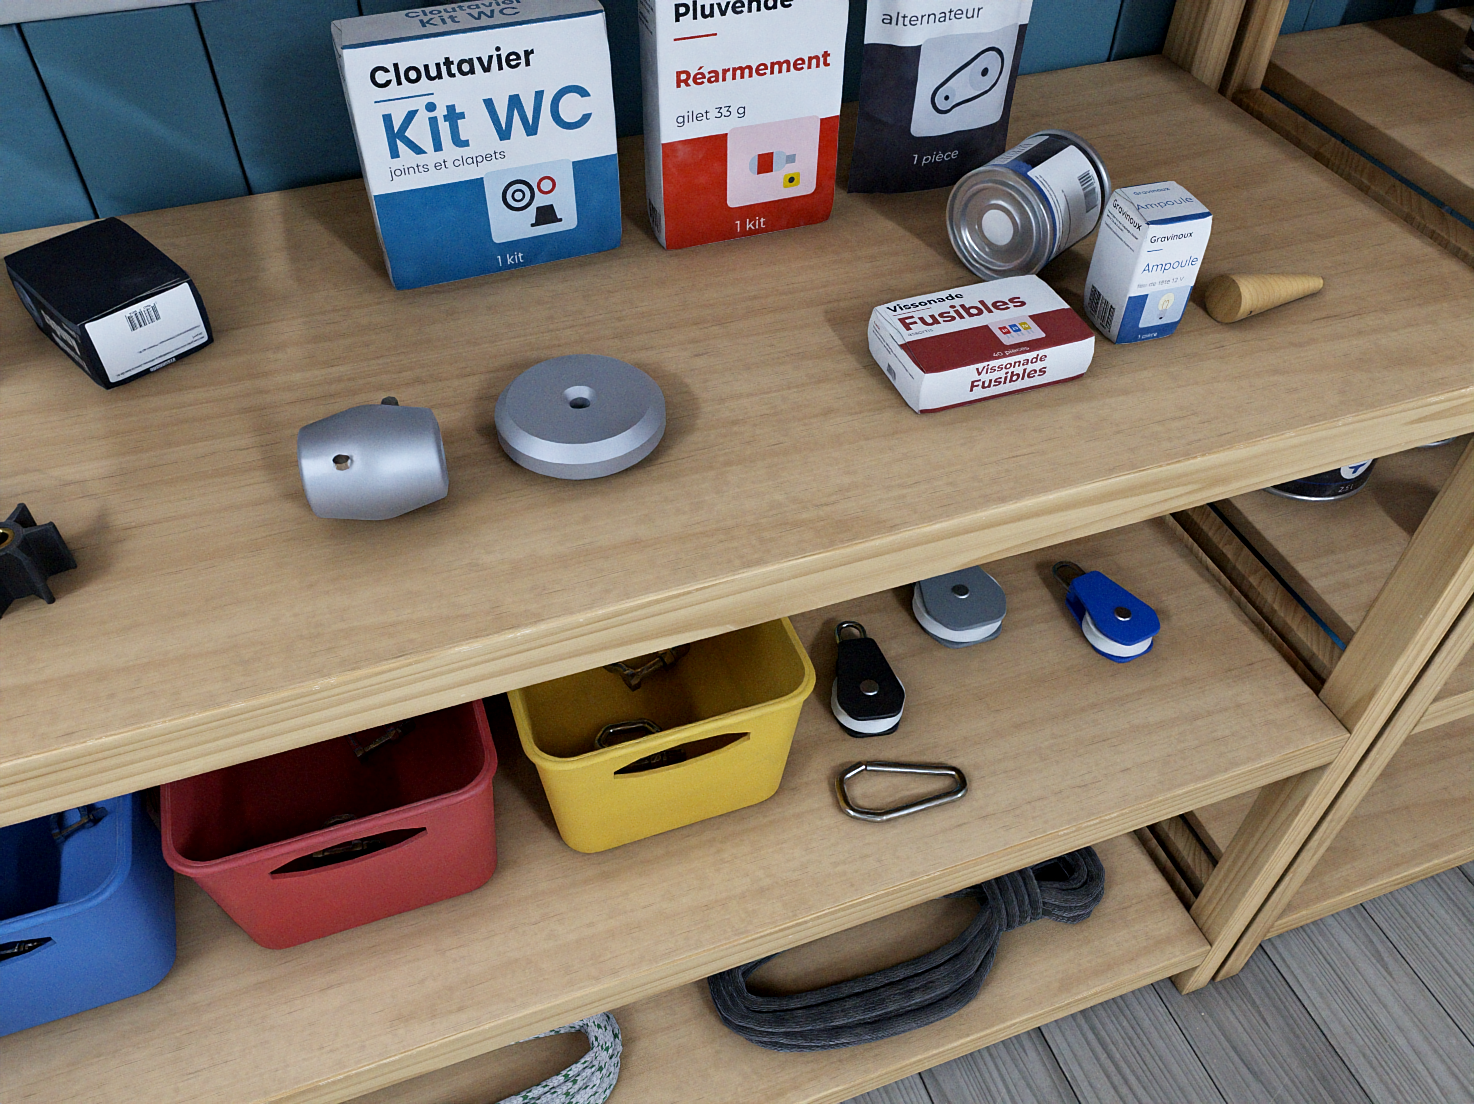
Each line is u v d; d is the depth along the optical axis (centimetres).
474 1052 81.2
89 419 64.0
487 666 54.5
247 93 78.4
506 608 54.8
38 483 60.4
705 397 65.9
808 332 70.4
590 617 54.7
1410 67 97.6
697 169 73.0
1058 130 73.1
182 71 76.1
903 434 63.9
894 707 94.7
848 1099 124.4
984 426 64.4
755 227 77.4
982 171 70.3
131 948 75.8
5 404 64.8
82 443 62.6
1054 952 123.4
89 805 90.2
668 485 60.8
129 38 73.7
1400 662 90.4
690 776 84.0
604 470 60.0
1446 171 85.4
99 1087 76.2
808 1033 114.3
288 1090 76.2
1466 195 84.3
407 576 56.1
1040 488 61.0
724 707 97.4
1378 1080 126.4
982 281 74.4
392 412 56.4
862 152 79.8
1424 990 133.4
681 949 83.2
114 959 75.5
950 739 96.0
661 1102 112.4
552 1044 116.1
